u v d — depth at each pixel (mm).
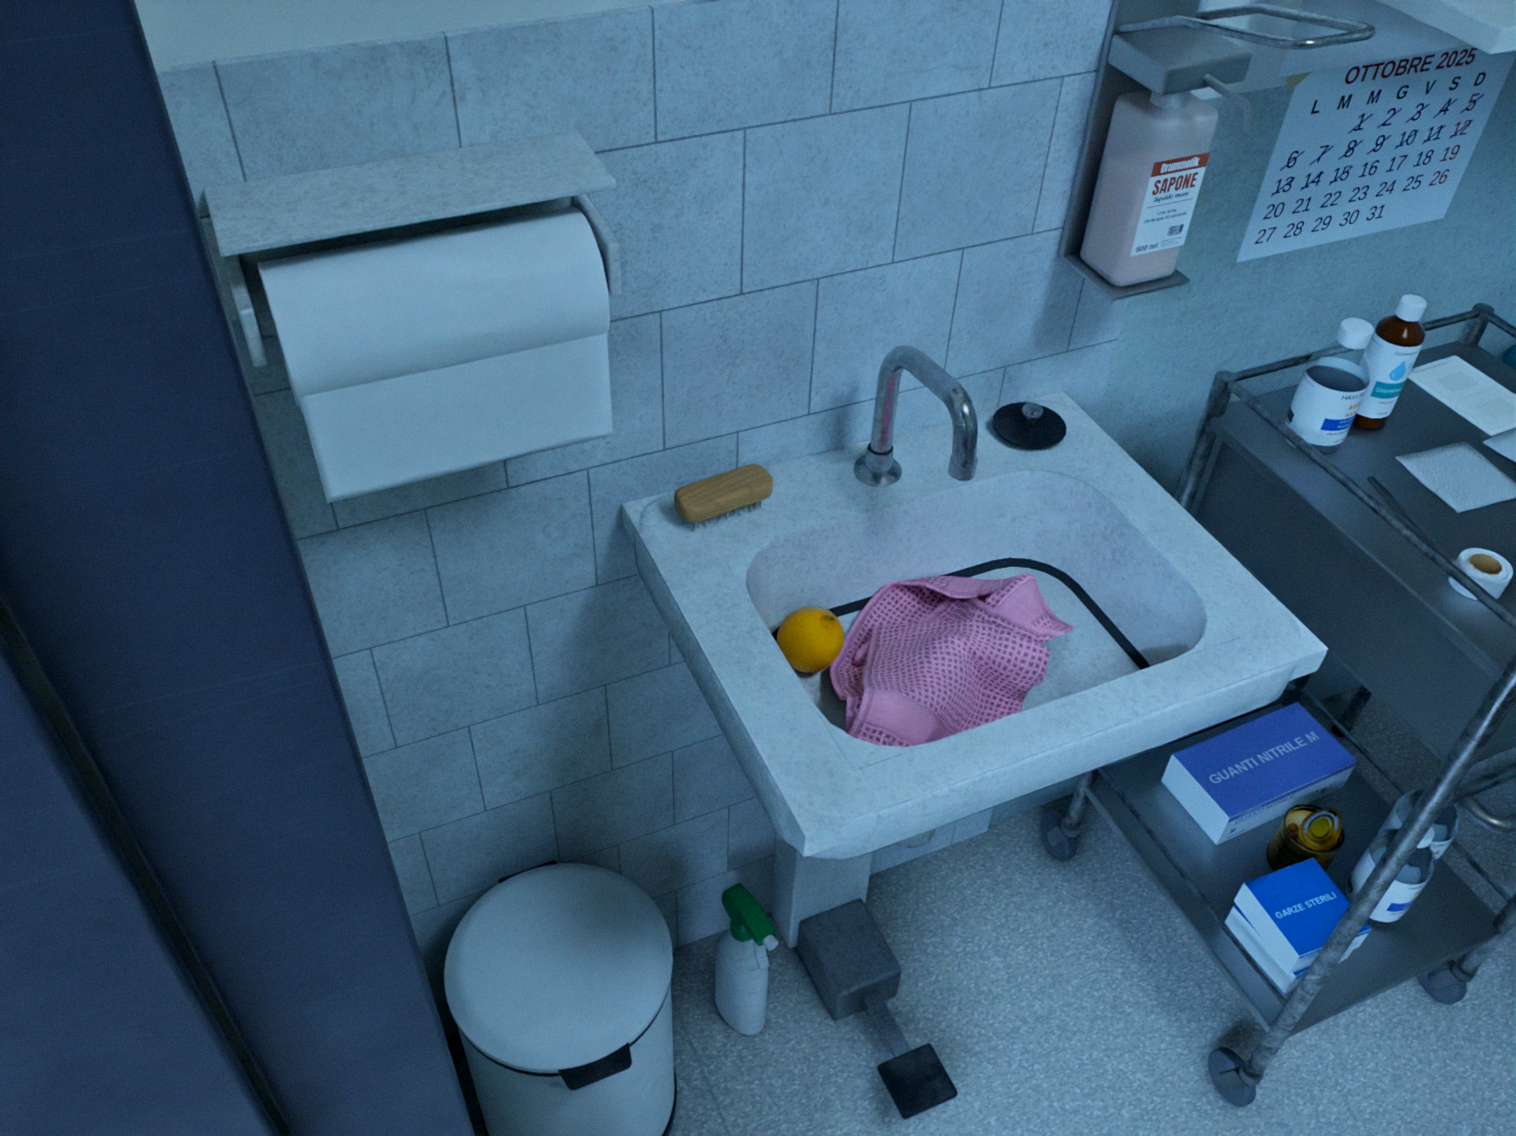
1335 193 1346
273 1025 390
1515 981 1804
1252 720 1881
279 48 831
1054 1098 1662
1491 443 1315
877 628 1231
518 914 1403
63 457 242
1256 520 1352
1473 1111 1665
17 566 253
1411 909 1655
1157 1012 1754
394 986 403
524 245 882
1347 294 1470
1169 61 1032
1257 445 1305
